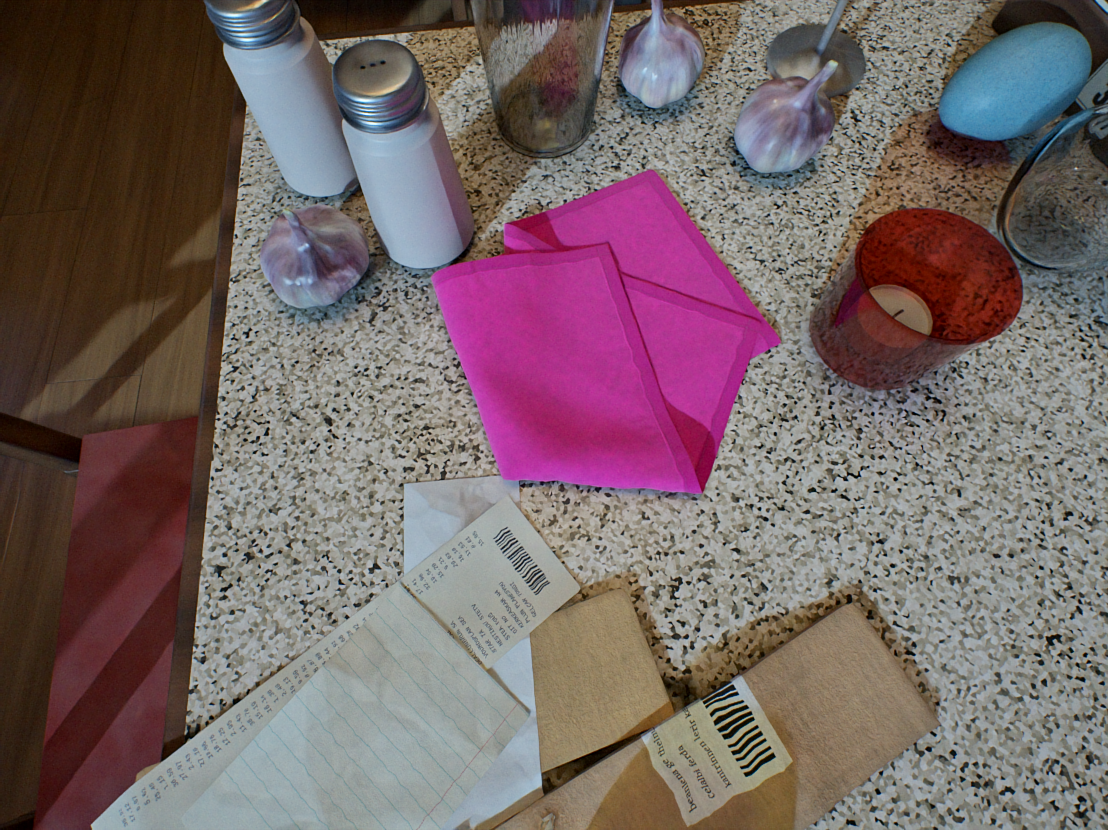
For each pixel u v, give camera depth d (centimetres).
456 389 30.2
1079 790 23.4
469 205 32.8
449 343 31.2
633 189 34.6
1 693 92.7
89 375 113.0
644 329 31.0
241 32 25.7
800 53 37.8
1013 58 31.1
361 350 31.1
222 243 33.9
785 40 38.5
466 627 25.7
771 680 24.3
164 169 131.6
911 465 28.4
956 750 24.0
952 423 29.2
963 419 29.3
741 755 23.2
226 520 27.9
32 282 121.0
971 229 33.4
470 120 37.0
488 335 29.9
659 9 32.9
